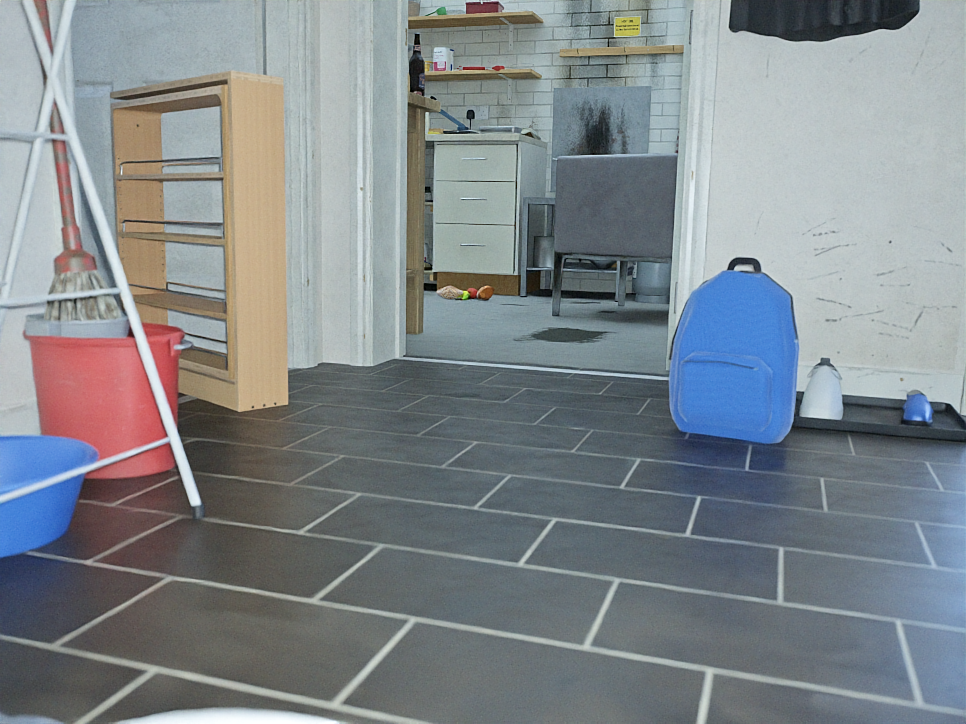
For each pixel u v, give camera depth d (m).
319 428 1.955
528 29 5.480
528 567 1.214
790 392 1.890
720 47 2.306
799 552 1.291
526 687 0.907
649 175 3.805
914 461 1.795
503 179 5.054
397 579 1.165
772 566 1.237
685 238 2.395
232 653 0.962
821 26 2.192
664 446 1.868
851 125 2.238
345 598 1.104
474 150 5.081
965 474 1.710
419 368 2.726
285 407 2.153
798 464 1.754
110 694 0.876
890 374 2.284
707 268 2.398
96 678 0.905
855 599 1.135
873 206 2.250
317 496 1.493
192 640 0.989
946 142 2.179
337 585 1.142
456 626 1.037
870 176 2.242
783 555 1.278
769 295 1.883
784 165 2.300
